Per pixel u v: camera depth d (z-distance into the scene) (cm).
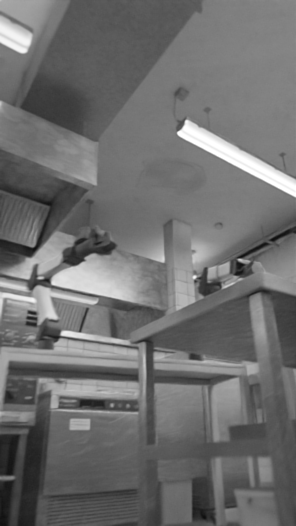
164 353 402.7
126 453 254.8
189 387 328.7
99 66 247.1
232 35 270.8
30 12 252.8
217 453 93.2
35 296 167.6
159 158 380.5
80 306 535.3
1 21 219.8
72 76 253.0
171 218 477.6
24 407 224.2
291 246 493.4
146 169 394.6
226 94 315.1
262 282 91.4
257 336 91.2
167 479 308.2
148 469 114.9
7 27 221.8
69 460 232.5
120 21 221.9
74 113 280.2
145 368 127.0
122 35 229.4
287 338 133.9
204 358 323.9
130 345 376.4
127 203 446.6
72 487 228.1
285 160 388.5
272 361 86.8
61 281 374.4
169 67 291.6
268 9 255.6
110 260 417.9
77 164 258.1
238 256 538.4
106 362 146.2
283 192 436.2
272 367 86.1
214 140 306.9
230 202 450.7
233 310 106.4
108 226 490.0
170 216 473.5
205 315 109.5
